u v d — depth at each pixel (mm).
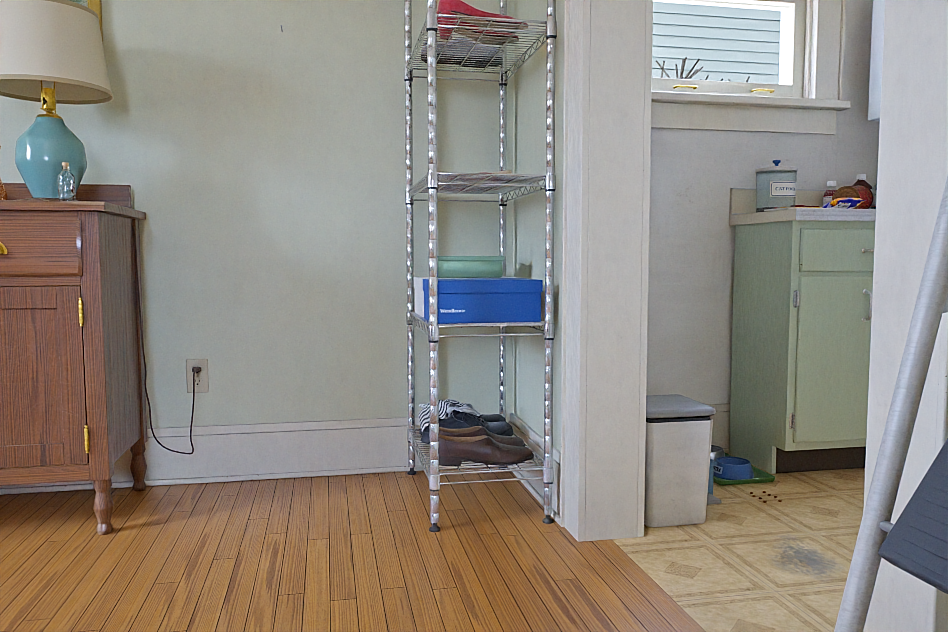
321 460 2614
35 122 2124
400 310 2645
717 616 1582
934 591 807
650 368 2854
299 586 1729
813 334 2524
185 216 2477
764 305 2658
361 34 2543
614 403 1988
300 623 1553
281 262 2551
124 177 2431
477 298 2116
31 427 1994
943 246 730
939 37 800
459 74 2620
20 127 2359
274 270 2548
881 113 885
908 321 849
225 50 2461
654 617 1578
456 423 2409
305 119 2529
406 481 2547
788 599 1661
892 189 870
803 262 2495
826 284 2519
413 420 2615
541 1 2310
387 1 2552
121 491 2440
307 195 2550
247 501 2338
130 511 2246
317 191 2556
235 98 2479
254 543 1991
